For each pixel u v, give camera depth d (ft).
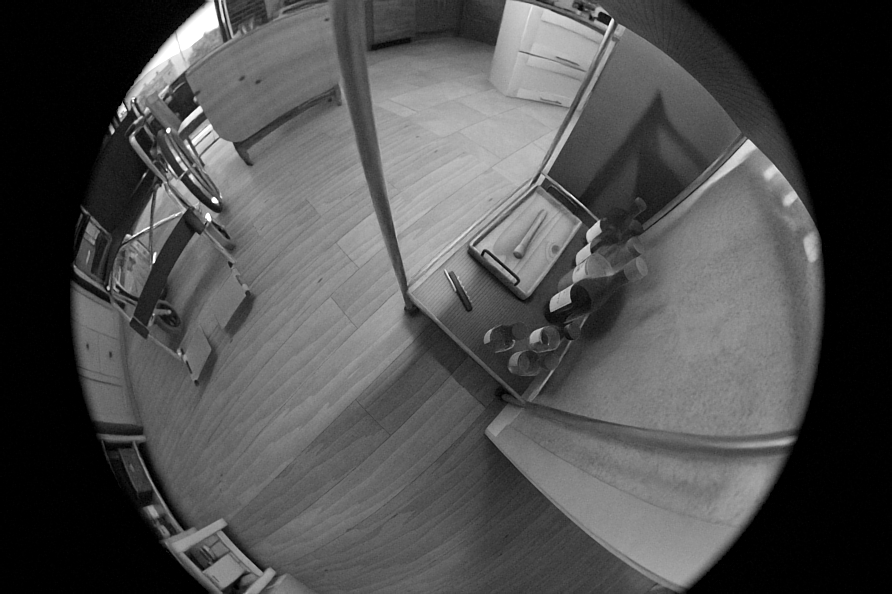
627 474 0.505
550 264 1.858
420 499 1.691
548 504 1.714
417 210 2.652
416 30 4.946
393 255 1.060
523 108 3.836
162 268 1.133
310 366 2.002
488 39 5.826
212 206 1.892
